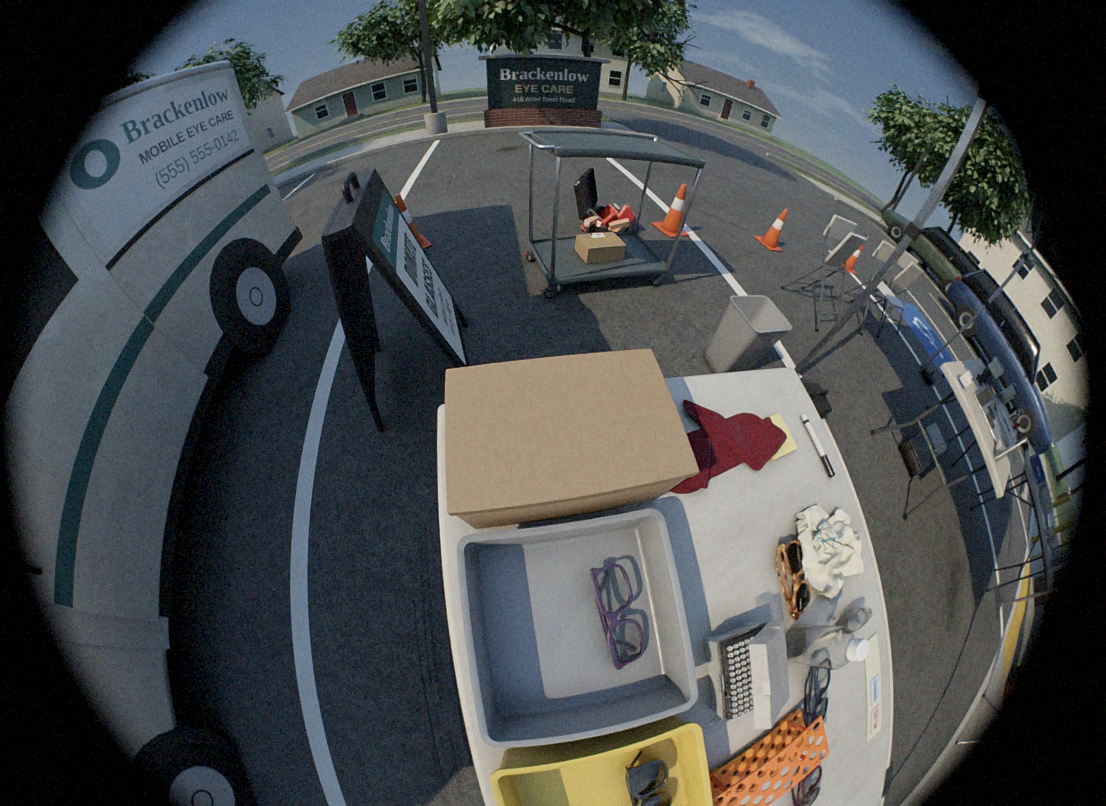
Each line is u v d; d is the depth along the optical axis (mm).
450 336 1085
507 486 282
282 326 1599
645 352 369
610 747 204
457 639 308
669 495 409
